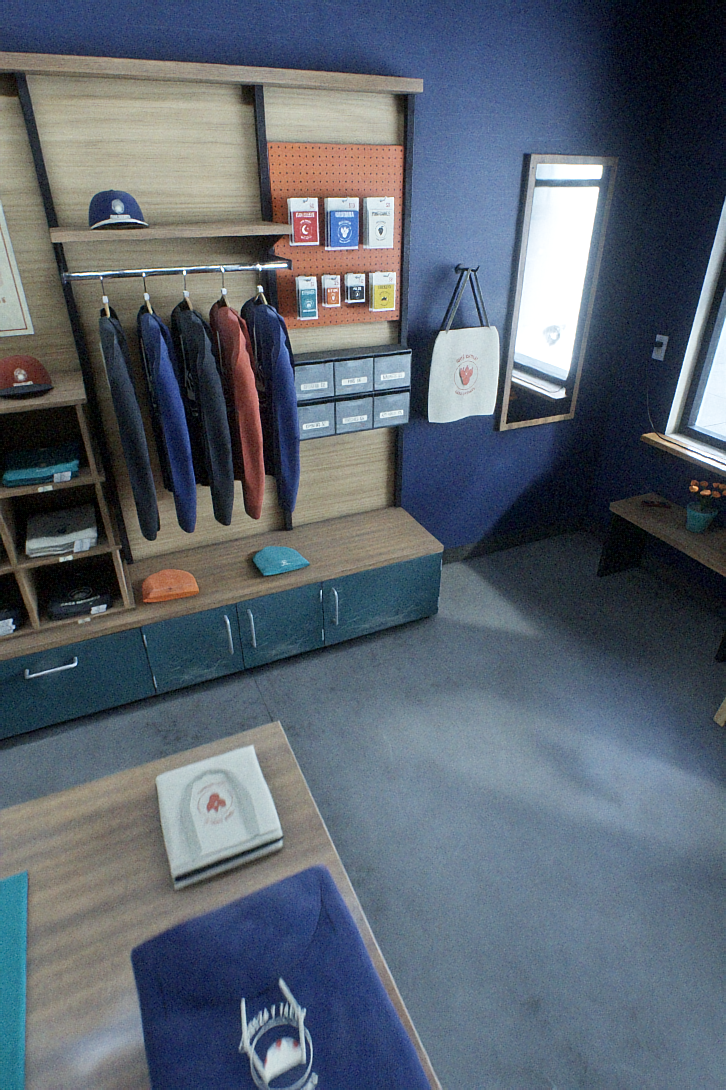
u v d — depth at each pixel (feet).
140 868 3.433
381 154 7.235
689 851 6.264
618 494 11.142
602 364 10.395
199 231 5.993
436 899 5.853
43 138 5.915
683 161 8.614
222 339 6.558
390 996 2.884
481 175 7.974
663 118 8.684
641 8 7.800
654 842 6.356
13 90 5.655
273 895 2.803
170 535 8.485
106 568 7.958
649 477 10.408
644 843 6.347
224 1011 2.437
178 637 7.627
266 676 8.542
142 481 6.287
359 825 6.543
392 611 8.985
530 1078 4.641
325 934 2.699
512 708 8.017
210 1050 2.321
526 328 9.309
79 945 3.074
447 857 6.226
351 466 9.196
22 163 5.938
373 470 9.396
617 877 6.032
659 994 5.133
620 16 7.738
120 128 6.133
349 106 6.908
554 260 8.952
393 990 2.906
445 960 5.381
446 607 9.942
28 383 6.169
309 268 7.513
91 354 7.004
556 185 8.402
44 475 6.314
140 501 6.388
